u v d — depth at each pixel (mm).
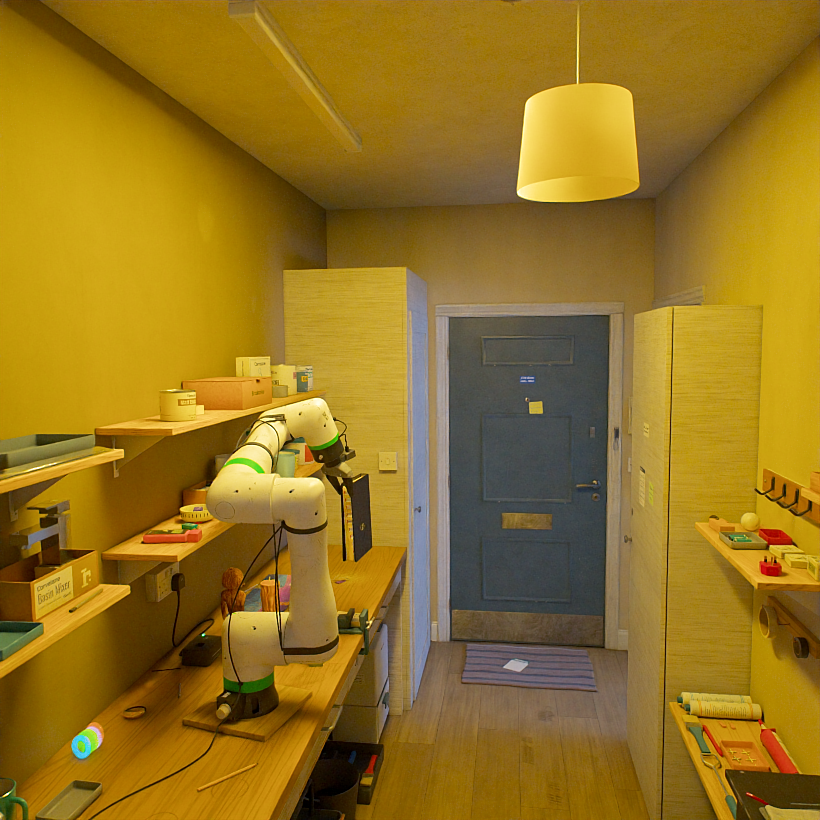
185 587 2439
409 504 3519
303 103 2406
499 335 4221
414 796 2909
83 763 1695
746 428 2361
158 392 2248
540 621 4341
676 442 2396
